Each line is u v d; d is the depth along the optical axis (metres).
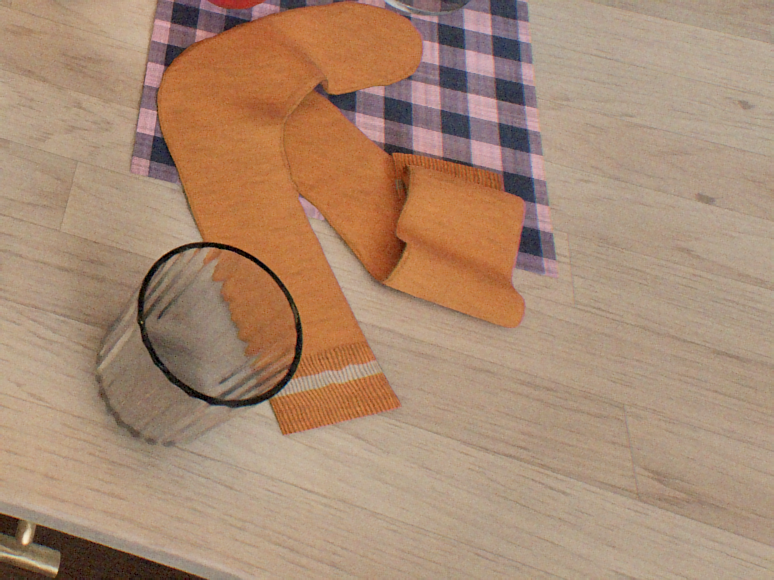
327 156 0.503
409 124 0.526
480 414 0.448
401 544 0.412
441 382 0.453
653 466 0.450
